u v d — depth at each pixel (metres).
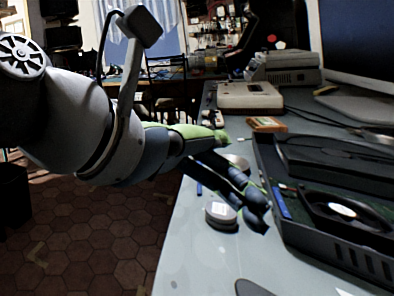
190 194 0.376
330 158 0.343
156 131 0.163
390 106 0.555
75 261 1.104
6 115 0.115
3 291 0.978
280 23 1.190
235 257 0.248
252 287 0.213
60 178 2.047
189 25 2.633
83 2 3.473
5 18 3.439
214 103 0.858
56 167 0.139
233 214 0.287
